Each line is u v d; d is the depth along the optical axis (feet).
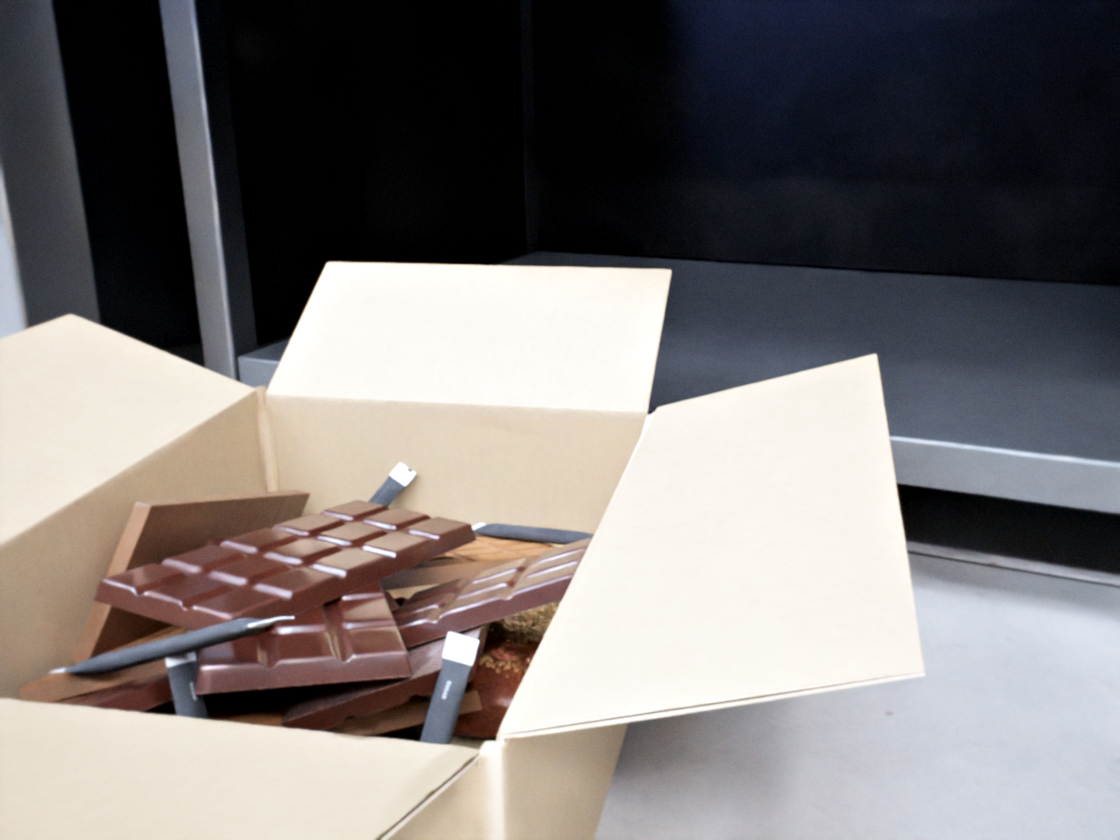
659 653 1.040
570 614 1.181
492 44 3.506
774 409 1.659
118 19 2.661
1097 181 3.136
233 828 0.747
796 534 1.205
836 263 3.502
